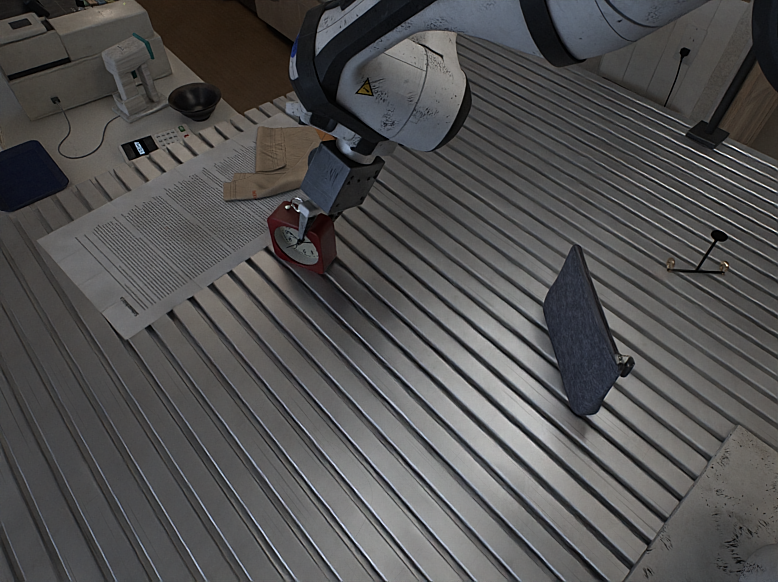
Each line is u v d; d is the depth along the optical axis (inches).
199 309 29.87
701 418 25.62
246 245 32.40
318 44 17.53
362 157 25.30
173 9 130.20
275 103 42.59
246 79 110.02
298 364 27.17
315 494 23.51
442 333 28.53
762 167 38.16
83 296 29.73
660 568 21.06
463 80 20.03
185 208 34.41
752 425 25.43
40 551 21.43
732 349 28.46
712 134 39.85
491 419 25.42
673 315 29.55
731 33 63.40
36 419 25.03
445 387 26.61
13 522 22.11
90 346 27.68
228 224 33.54
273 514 22.50
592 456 24.66
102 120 49.08
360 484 23.36
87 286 30.17
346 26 16.32
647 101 43.45
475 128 40.61
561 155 38.78
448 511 23.15
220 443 24.44
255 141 39.10
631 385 26.71
